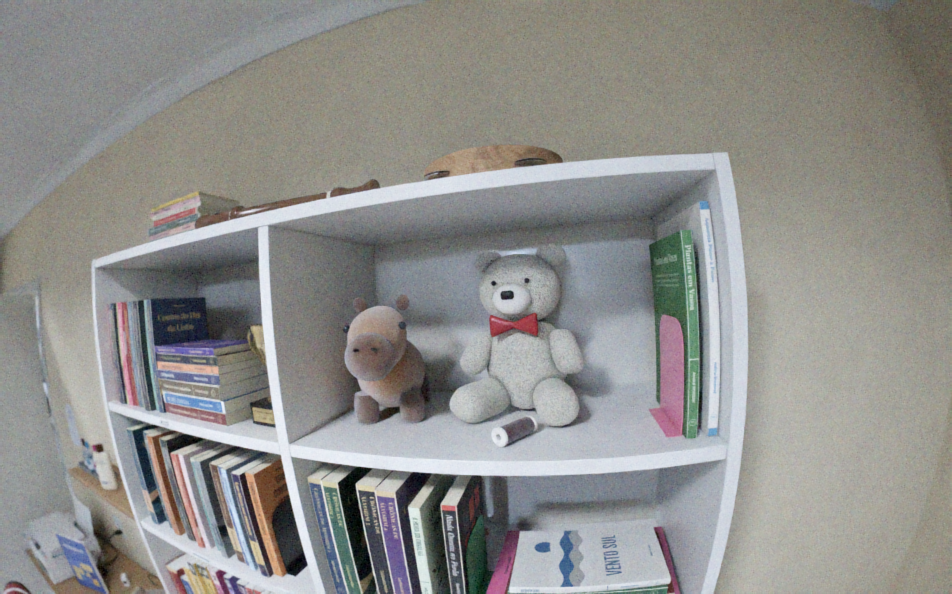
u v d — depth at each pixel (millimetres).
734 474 328
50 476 1191
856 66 514
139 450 604
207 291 887
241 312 855
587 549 471
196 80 940
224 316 870
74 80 726
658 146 654
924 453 444
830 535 520
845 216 548
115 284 652
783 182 589
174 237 520
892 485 473
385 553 457
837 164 550
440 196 421
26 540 783
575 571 425
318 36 839
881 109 501
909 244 492
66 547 803
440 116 757
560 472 380
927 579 268
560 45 697
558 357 516
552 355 532
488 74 734
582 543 488
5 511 800
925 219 472
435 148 759
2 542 687
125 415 631
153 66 846
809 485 553
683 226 439
